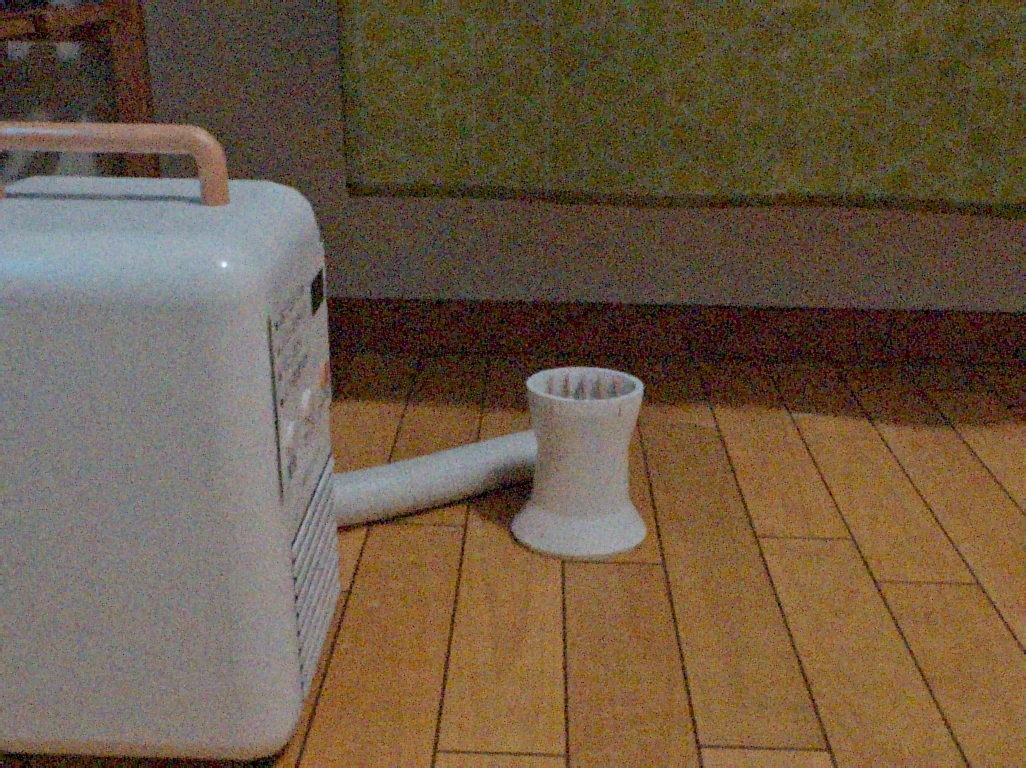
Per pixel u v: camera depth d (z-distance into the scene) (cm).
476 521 86.9
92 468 52.2
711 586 78.6
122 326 49.4
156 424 51.2
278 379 53.0
